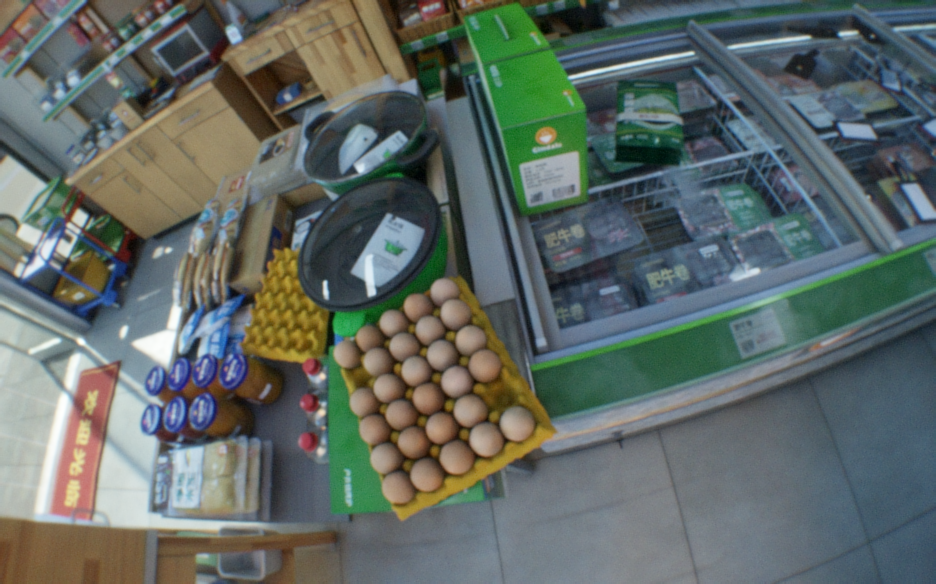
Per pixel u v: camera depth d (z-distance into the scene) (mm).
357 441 570
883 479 855
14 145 1870
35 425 2006
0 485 1804
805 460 981
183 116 1802
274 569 980
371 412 538
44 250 1906
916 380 952
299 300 868
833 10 837
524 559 1079
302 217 1187
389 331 583
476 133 850
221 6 1767
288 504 732
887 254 483
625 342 540
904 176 716
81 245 2366
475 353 524
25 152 1961
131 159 1920
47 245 1926
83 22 1487
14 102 1717
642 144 685
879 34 753
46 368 2307
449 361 535
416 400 511
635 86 768
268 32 1677
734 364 491
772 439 1050
